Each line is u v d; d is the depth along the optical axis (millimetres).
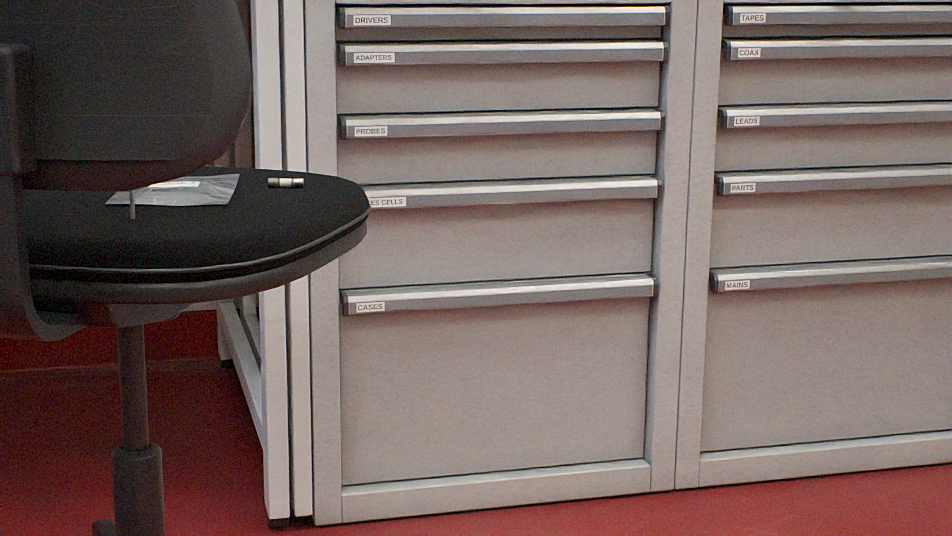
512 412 2049
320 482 1968
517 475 2059
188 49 1126
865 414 2214
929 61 2097
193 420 2424
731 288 2062
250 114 2508
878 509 2075
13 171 1116
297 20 1809
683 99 1979
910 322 2197
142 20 1117
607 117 1948
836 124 2046
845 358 2180
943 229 2173
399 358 1981
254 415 2102
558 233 2002
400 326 1971
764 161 2063
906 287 2180
